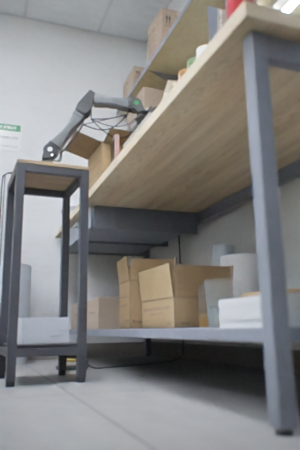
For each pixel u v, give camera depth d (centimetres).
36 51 378.4
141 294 189.5
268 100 104.5
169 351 324.0
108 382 182.5
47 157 212.6
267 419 105.0
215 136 167.1
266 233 96.6
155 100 323.1
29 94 368.3
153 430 96.0
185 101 140.8
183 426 99.3
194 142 172.2
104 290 354.8
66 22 387.9
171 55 303.5
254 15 103.2
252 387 159.8
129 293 203.2
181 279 164.6
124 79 401.1
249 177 214.1
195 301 165.0
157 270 173.8
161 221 269.6
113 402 133.1
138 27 396.1
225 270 171.8
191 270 166.5
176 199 248.8
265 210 97.7
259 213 99.3
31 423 105.5
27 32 379.3
